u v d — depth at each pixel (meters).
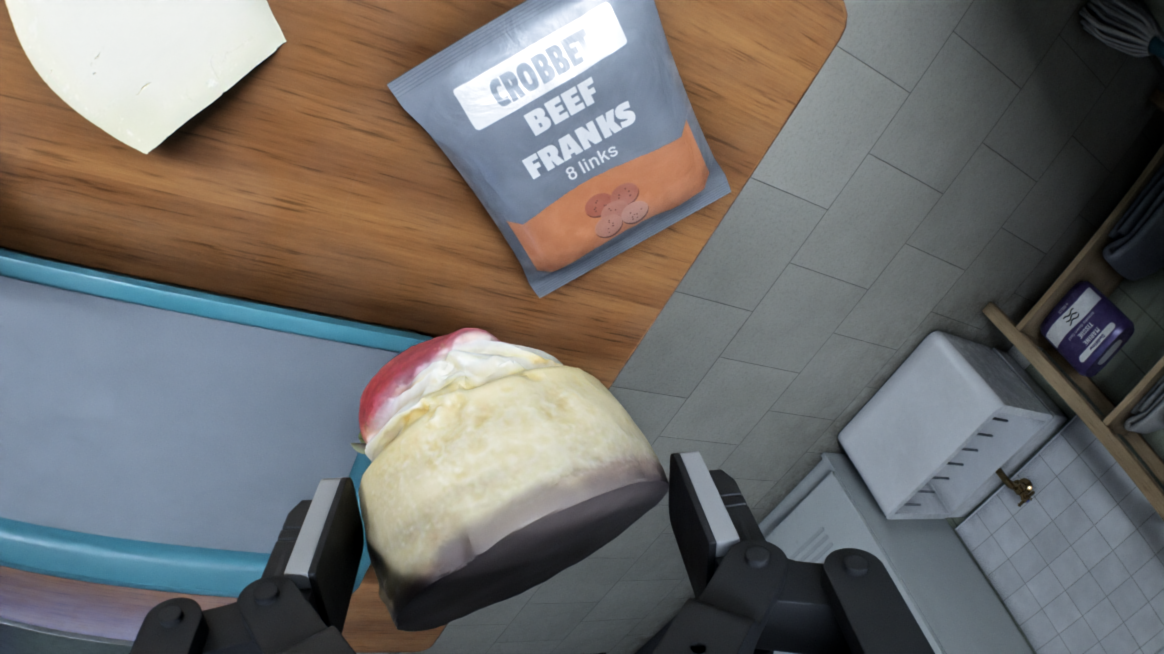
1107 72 1.477
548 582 2.267
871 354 1.932
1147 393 1.536
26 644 1.402
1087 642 1.721
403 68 0.325
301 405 0.441
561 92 0.311
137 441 0.419
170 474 0.447
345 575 0.150
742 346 1.732
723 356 1.735
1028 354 1.810
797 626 0.126
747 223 1.465
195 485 0.461
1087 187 1.744
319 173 0.347
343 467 0.491
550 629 2.531
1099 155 1.671
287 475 0.480
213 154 0.322
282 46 0.300
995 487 2.112
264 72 0.305
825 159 1.410
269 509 0.500
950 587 1.947
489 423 0.153
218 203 0.340
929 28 1.264
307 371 0.424
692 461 0.164
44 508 0.432
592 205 0.357
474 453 0.149
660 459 1.960
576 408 0.160
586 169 0.341
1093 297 1.729
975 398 1.779
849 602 0.117
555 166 0.335
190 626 0.112
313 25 0.298
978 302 1.933
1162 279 1.765
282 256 0.371
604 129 0.330
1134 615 1.618
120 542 0.479
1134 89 1.545
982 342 2.090
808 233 1.538
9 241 0.310
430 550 0.142
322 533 0.140
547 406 0.158
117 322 0.359
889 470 1.972
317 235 0.370
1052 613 1.848
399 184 0.365
